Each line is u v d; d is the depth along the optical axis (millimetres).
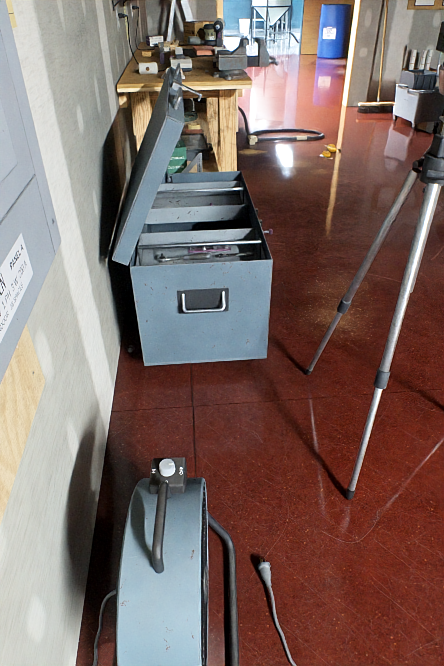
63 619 1007
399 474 1475
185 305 1651
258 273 1600
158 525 791
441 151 1048
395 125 4940
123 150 2473
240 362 1915
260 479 1468
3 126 451
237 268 1581
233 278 1604
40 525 906
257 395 1763
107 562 1262
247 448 1565
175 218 2040
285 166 3885
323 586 1205
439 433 1605
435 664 1060
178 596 773
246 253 1777
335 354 1948
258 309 1691
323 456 1535
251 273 1597
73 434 1185
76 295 1300
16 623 762
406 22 5191
